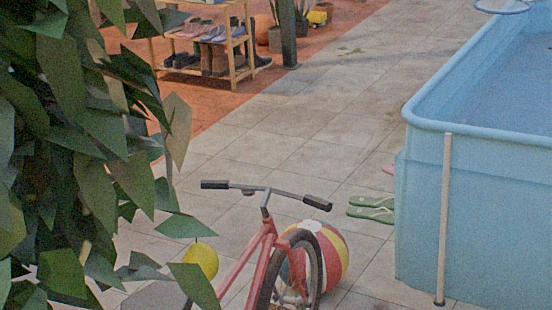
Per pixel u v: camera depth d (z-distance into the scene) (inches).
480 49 139.11
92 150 23.33
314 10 263.67
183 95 198.90
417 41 224.69
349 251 127.40
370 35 233.41
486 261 108.61
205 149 167.87
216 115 185.02
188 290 33.76
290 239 96.20
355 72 205.03
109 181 24.64
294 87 198.29
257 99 192.56
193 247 39.90
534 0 148.67
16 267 31.90
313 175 152.96
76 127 23.80
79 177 24.01
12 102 22.33
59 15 21.11
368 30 238.16
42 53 22.46
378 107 182.09
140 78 24.31
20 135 23.16
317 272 107.03
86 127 23.74
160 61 225.56
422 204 110.38
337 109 182.86
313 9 264.92
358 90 193.01
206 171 158.10
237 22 205.72
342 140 166.87
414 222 112.47
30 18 23.84
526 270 105.93
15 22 22.46
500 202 103.87
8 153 21.92
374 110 180.63
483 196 104.81
